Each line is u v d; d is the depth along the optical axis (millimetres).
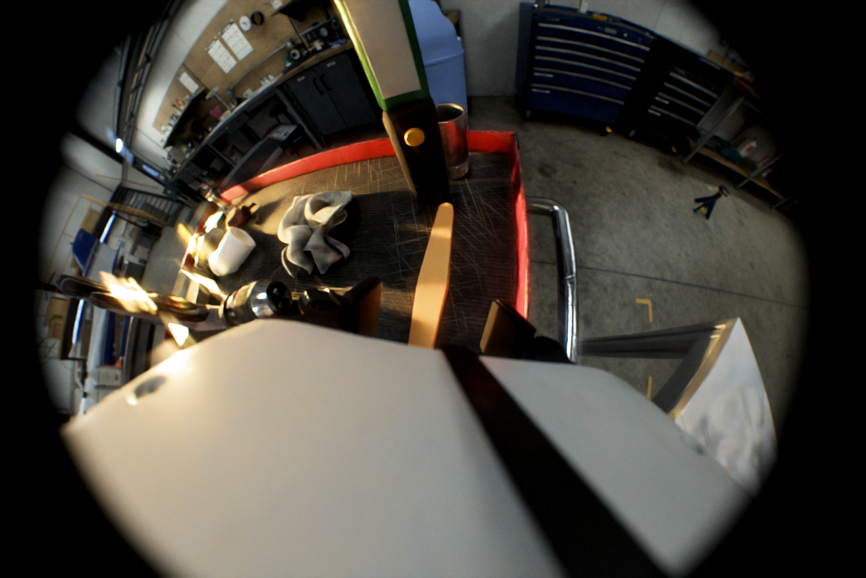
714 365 82
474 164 225
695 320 645
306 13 698
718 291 608
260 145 809
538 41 656
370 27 54
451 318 180
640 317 783
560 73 816
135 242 3233
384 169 255
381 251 215
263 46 885
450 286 188
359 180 259
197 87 1004
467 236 199
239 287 263
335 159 272
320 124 1480
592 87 807
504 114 1429
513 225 192
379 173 254
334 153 259
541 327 920
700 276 688
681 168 895
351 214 241
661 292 772
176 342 297
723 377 73
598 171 1080
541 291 969
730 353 75
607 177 1052
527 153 1240
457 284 187
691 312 668
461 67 729
